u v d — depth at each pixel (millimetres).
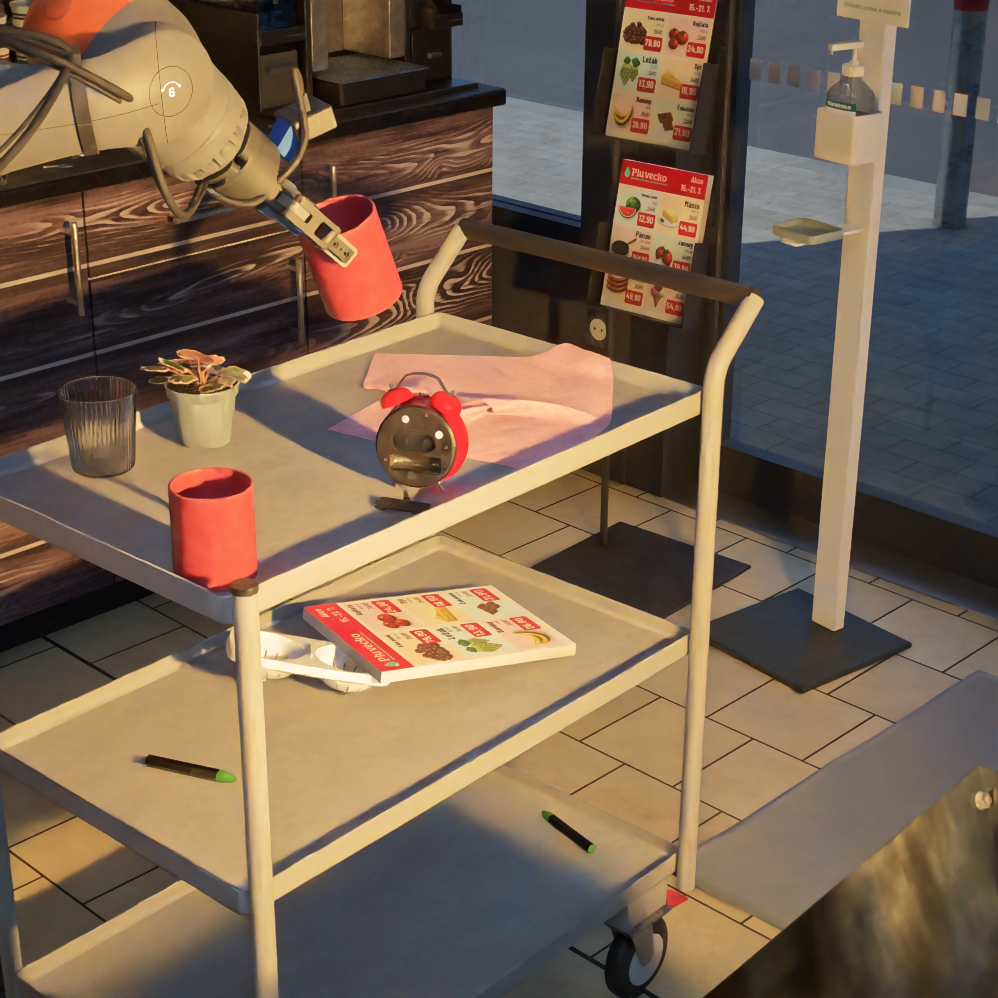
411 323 2504
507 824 2622
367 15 3855
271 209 1766
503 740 2191
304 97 1745
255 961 1897
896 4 3114
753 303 2254
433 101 3809
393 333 2483
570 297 4247
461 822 2626
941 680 3459
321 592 2514
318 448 2139
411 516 1966
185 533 1780
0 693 3396
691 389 2287
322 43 3705
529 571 2571
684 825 2490
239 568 1800
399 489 2032
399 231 3873
